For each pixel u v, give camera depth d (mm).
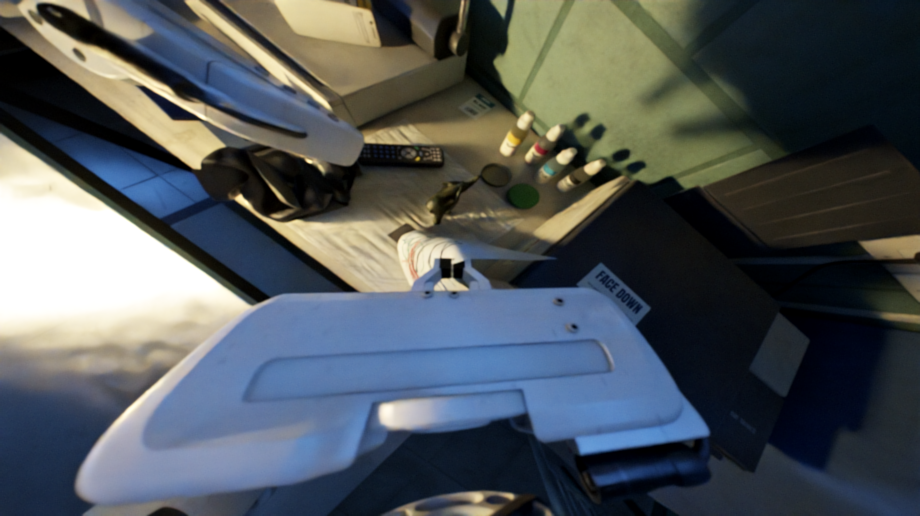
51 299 254
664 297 224
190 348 276
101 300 264
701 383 215
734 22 201
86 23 61
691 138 293
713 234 297
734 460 229
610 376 71
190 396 55
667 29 229
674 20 222
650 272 226
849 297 330
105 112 893
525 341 81
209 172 219
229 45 333
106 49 62
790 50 194
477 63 408
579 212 288
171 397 53
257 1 287
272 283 665
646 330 211
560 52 308
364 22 282
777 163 215
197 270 291
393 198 350
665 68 254
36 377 241
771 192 233
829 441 269
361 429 54
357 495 865
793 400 316
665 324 218
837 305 351
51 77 872
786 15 182
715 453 233
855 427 267
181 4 327
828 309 358
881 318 318
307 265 697
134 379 259
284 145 103
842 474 246
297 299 91
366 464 297
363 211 336
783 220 245
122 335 263
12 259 252
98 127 446
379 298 95
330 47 300
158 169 901
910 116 184
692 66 240
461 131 405
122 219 282
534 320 91
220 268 325
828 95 201
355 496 863
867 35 169
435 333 81
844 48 178
